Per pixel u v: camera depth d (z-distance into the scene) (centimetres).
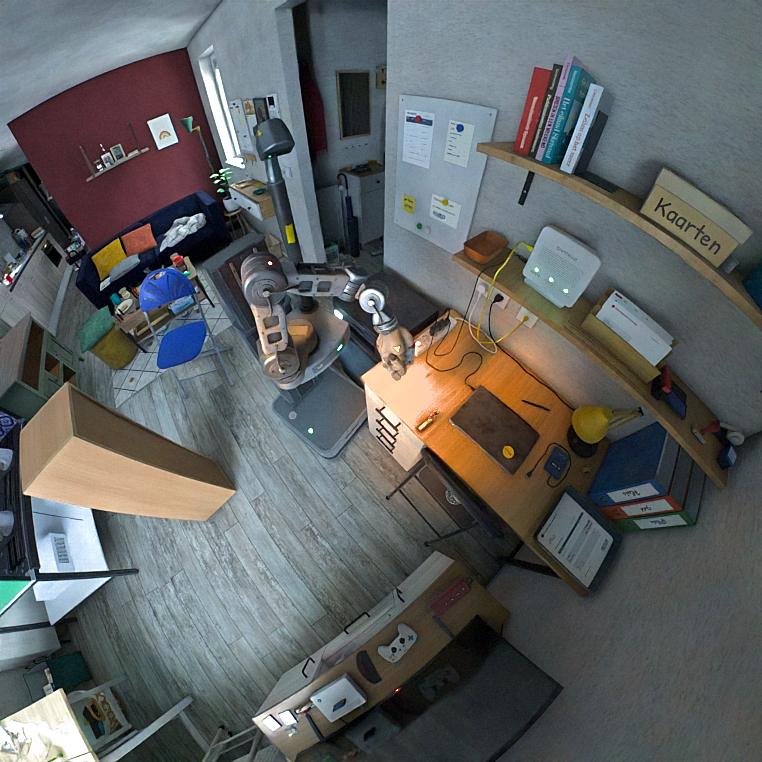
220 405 175.5
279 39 77.4
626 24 16.9
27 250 202.4
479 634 59.9
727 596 19.8
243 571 118.9
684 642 21.1
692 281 40.3
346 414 147.0
